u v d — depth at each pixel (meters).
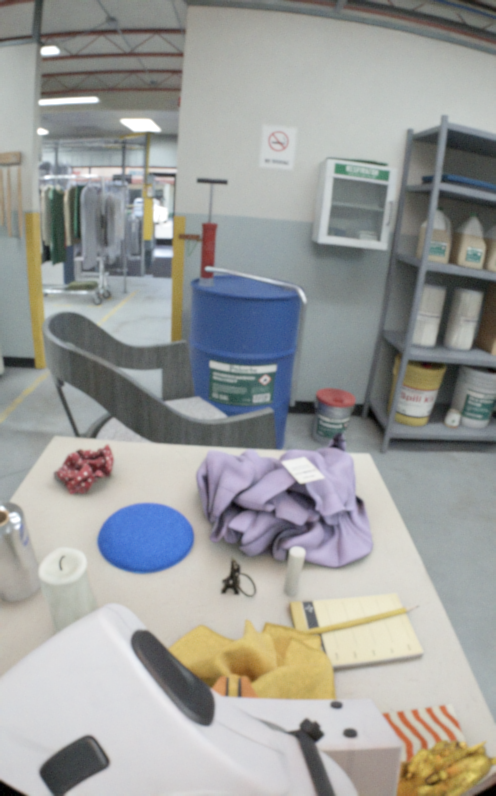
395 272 2.453
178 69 4.997
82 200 4.568
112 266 8.187
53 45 3.303
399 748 0.127
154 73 5.172
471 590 1.470
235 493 0.529
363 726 0.143
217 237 2.351
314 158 2.184
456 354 2.240
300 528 0.523
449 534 1.779
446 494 2.063
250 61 1.960
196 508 0.593
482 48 1.896
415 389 2.350
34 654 0.097
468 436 2.387
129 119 6.685
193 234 2.330
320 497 0.537
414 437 2.374
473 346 2.436
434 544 1.718
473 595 1.446
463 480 2.186
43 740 0.083
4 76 2.289
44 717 0.086
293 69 1.982
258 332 1.958
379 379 2.733
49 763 0.079
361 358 2.670
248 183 2.234
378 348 2.606
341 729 0.141
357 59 1.957
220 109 2.065
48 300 5.270
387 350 2.653
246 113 2.078
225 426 1.078
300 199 2.276
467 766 0.216
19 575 0.398
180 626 0.411
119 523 0.518
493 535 1.770
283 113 2.082
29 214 2.689
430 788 0.211
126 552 0.480
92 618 0.100
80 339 1.360
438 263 2.074
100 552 0.492
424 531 1.797
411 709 0.330
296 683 0.327
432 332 2.250
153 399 0.968
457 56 1.931
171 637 0.397
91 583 0.449
